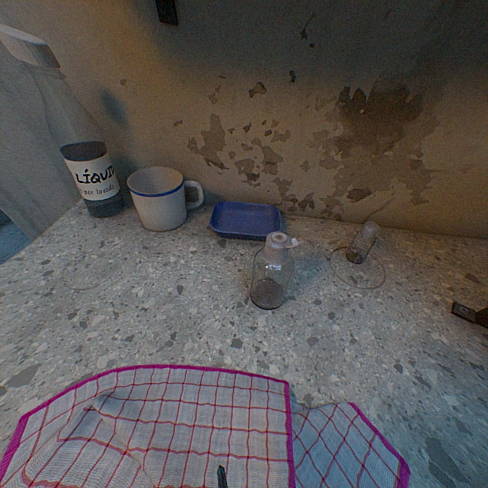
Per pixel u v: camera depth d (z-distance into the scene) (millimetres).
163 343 294
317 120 372
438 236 469
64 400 250
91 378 262
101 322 307
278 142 402
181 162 450
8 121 446
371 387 273
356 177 426
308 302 346
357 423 248
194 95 371
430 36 306
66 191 533
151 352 286
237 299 342
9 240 1547
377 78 329
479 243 461
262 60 331
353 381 276
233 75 347
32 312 313
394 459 237
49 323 303
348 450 234
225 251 406
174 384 259
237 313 327
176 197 398
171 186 456
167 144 430
